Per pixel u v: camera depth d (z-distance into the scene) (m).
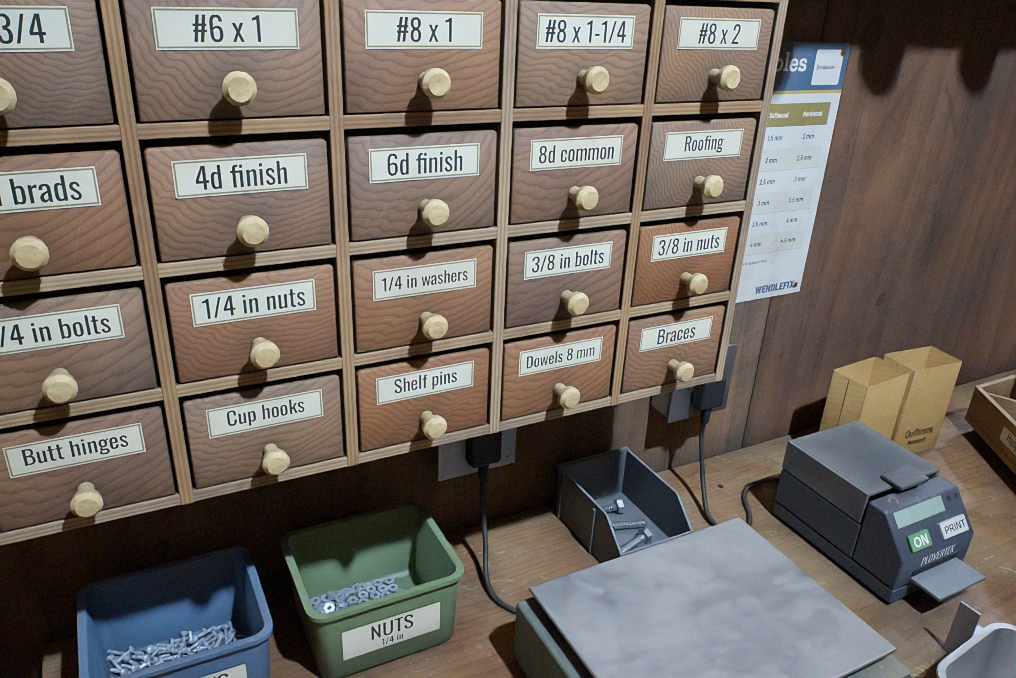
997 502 0.978
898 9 0.882
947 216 1.078
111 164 0.437
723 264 0.686
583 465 0.911
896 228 1.037
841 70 0.878
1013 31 0.988
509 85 0.526
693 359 0.717
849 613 0.670
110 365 0.481
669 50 0.573
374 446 0.595
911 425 1.045
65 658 0.699
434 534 0.750
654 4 0.552
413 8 0.478
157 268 0.470
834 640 0.642
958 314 1.189
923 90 0.954
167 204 0.459
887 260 1.055
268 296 0.509
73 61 0.409
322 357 0.545
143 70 0.425
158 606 0.699
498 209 0.561
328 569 0.770
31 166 0.419
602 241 0.616
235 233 0.484
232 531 0.758
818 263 0.993
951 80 0.971
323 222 0.507
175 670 0.602
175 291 0.481
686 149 0.617
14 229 0.427
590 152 0.577
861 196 0.979
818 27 0.839
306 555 0.752
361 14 0.466
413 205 0.531
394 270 0.543
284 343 0.528
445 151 0.525
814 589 0.696
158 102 0.435
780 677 0.605
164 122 0.443
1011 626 0.699
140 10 0.413
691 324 0.697
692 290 0.654
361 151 0.499
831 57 0.863
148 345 0.487
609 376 0.677
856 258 1.023
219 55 0.440
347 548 0.771
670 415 0.917
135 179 0.445
